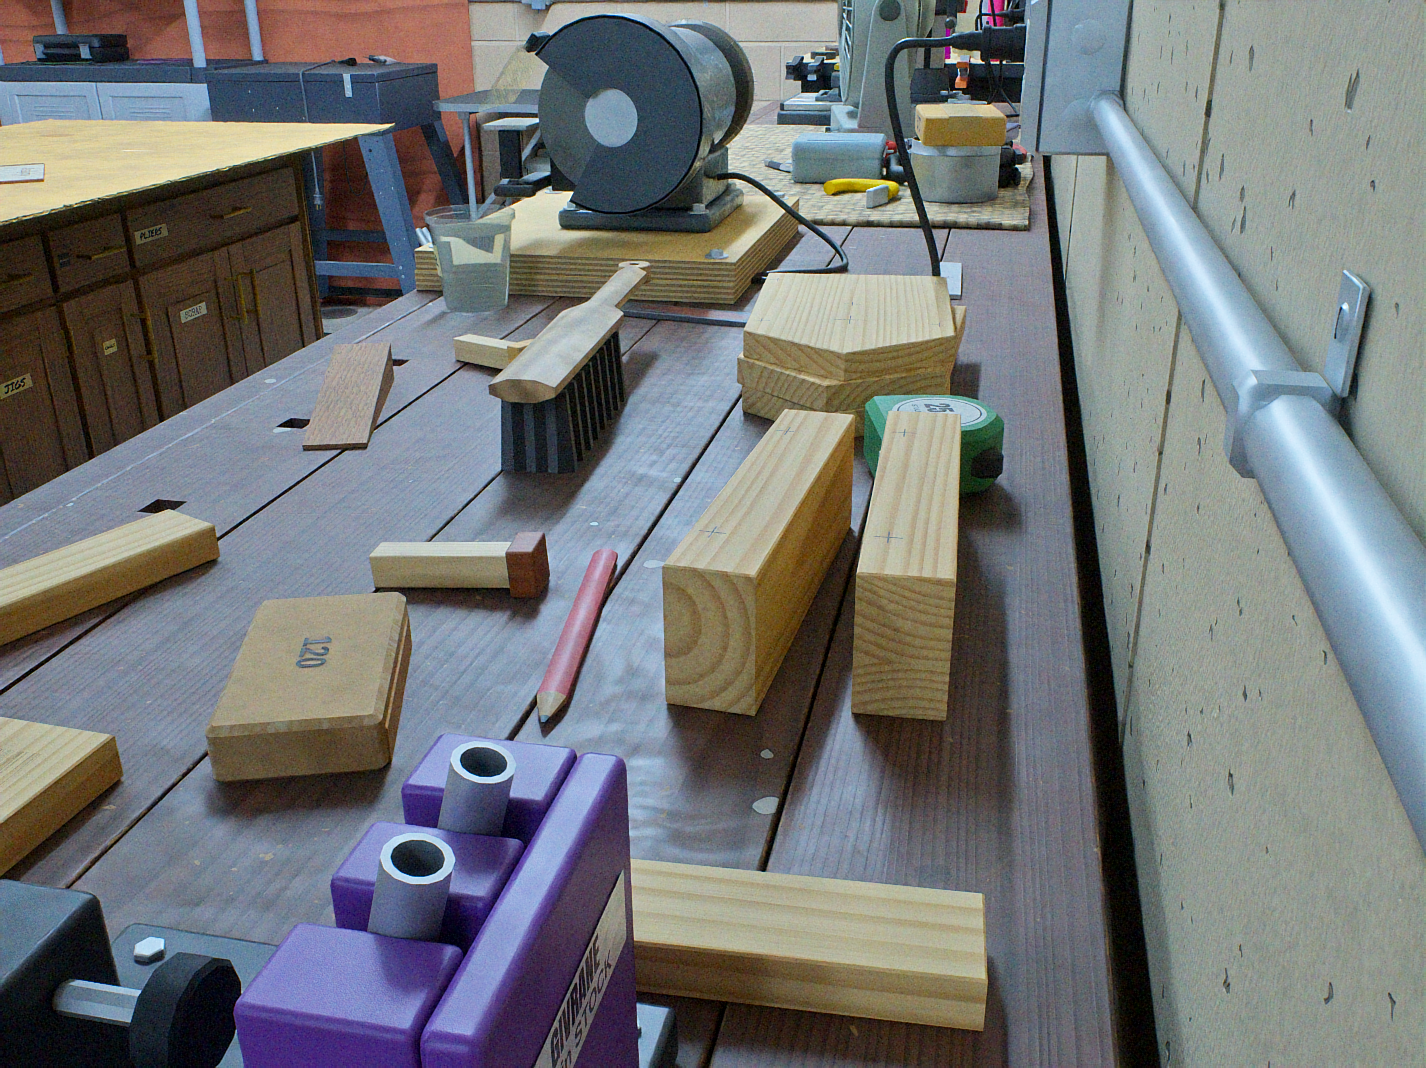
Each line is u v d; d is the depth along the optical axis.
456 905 0.246
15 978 0.285
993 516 0.709
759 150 2.102
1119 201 0.821
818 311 0.904
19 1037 0.286
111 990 0.295
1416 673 0.159
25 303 2.281
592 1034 0.279
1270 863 0.290
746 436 0.836
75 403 2.426
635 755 0.496
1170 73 0.602
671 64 1.143
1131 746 0.546
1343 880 0.235
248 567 0.657
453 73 4.931
